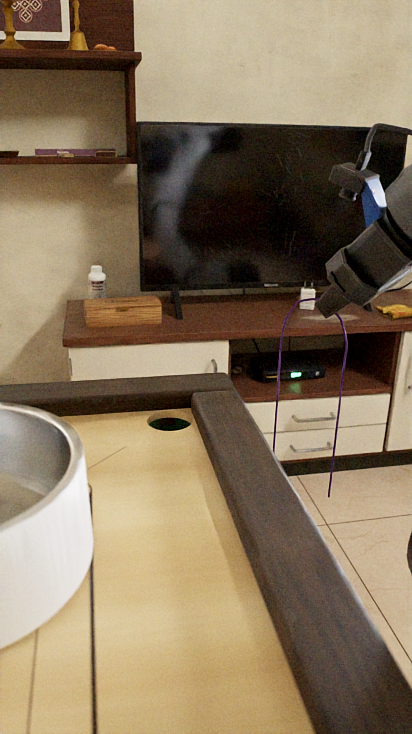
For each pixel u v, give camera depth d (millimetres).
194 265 1559
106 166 1624
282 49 1595
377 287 538
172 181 1468
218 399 570
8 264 1672
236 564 376
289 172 1514
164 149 1436
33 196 1617
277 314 1576
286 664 303
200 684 291
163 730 266
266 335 1455
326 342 1888
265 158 1490
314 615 310
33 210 1630
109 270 1733
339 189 1556
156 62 1549
